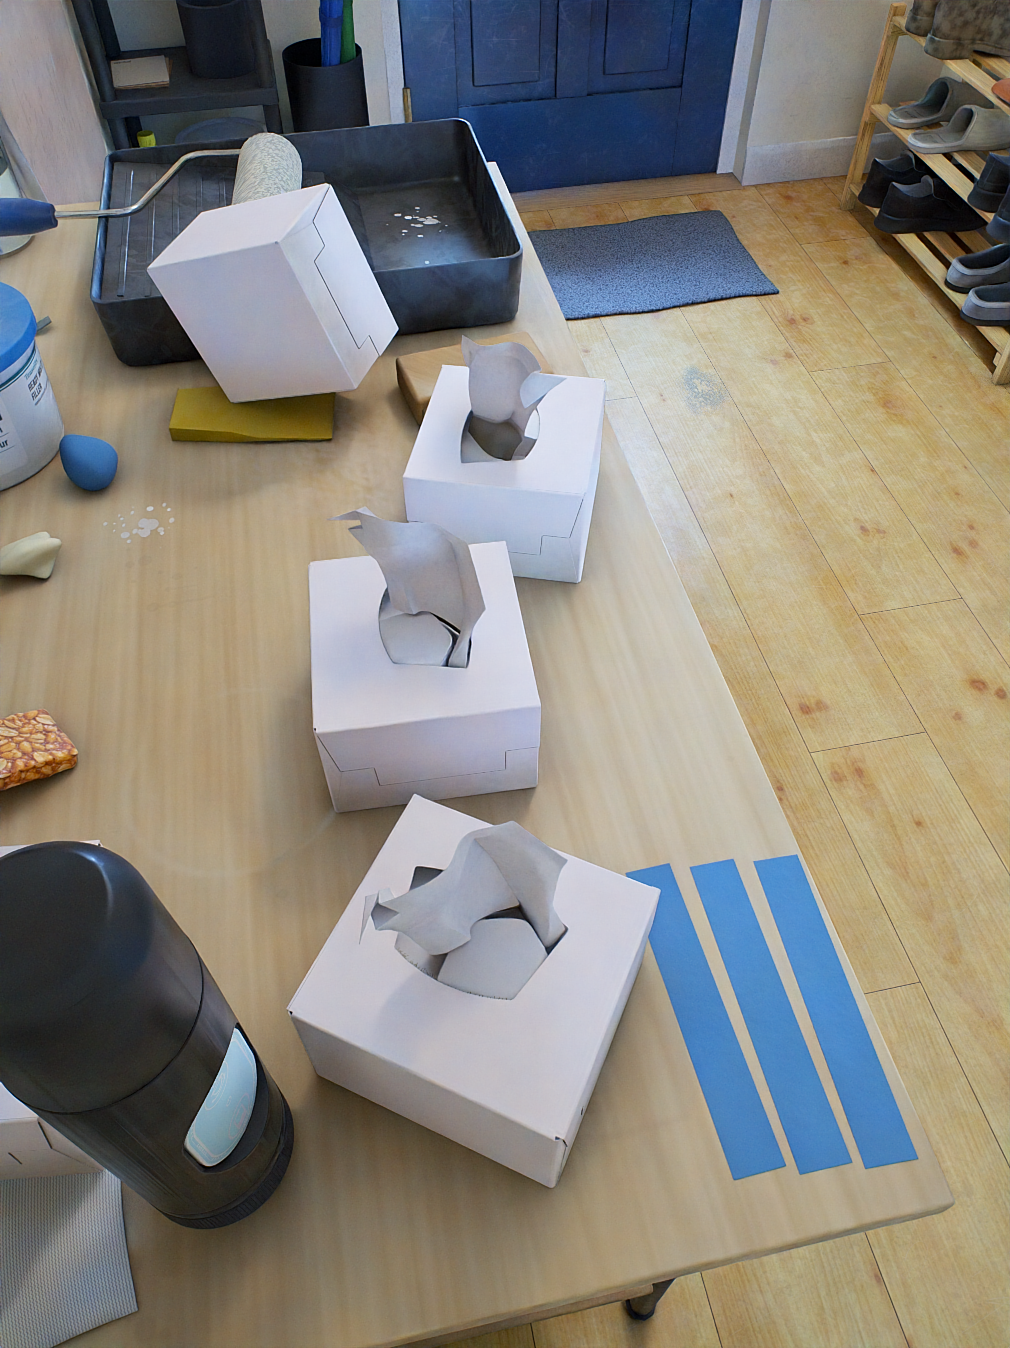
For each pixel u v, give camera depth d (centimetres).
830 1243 109.7
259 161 84.5
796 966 48.6
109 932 25.1
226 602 64.3
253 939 49.7
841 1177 42.7
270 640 62.3
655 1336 104.4
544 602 64.1
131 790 55.3
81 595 64.8
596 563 66.4
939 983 128.2
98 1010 24.7
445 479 60.3
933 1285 107.1
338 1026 39.4
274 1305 39.9
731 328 224.0
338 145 95.7
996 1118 117.8
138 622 63.3
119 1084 27.2
